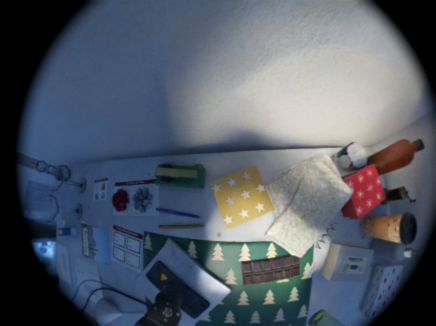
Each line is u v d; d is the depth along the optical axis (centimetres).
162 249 30.0
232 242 31.7
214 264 29.8
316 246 29.5
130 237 32.3
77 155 39.3
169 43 12.1
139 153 42.7
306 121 28.8
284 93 21.0
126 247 31.2
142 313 23.0
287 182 34.0
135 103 20.8
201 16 9.6
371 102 19.6
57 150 32.3
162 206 35.6
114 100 18.8
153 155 45.2
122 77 15.0
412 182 23.3
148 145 37.5
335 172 32.0
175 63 14.9
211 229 33.1
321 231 29.2
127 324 20.9
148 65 14.4
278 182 34.4
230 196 32.6
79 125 22.7
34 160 38.4
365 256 22.7
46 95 11.5
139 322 10.7
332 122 28.4
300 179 33.8
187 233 32.9
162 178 32.6
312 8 7.9
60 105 15.1
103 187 38.1
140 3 6.9
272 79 18.3
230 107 24.7
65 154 36.8
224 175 37.8
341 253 24.3
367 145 41.2
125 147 37.3
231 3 8.5
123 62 12.8
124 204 34.0
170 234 32.9
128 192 37.2
